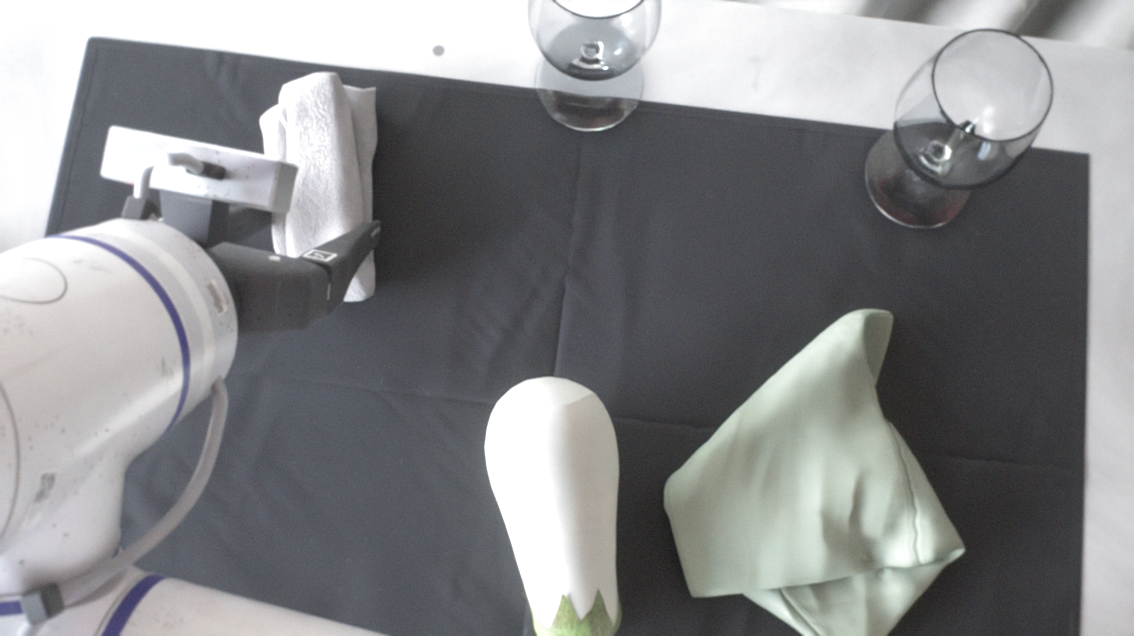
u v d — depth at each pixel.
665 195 0.800
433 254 0.790
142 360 0.482
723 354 0.776
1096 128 0.814
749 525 0.727
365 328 0.778
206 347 0.534
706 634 0.735
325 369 0.771
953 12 1.209
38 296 0.450
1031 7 1.118
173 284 0.520
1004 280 0.788
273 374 0.770
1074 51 0.827
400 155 0.805
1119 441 0.765
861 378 0.751
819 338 0.761
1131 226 0.798
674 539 0.748
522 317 0.780
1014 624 0.737
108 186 0.799
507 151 0.807
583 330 0.779
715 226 0.795
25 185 0.800
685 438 0.763
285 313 0.618
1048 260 0.791
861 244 0.793
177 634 0.476
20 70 0.819
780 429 0.742
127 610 0.481
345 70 0.819
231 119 0.811
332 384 0.769
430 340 0.777
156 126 0.809
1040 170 0.806
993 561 0.746
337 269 0.653
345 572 0.743
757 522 0.726
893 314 0.782
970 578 0.744
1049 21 1.247
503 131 0.810
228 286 0.594
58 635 0.467
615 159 0.806
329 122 0.765
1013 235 0.795
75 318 0.455
